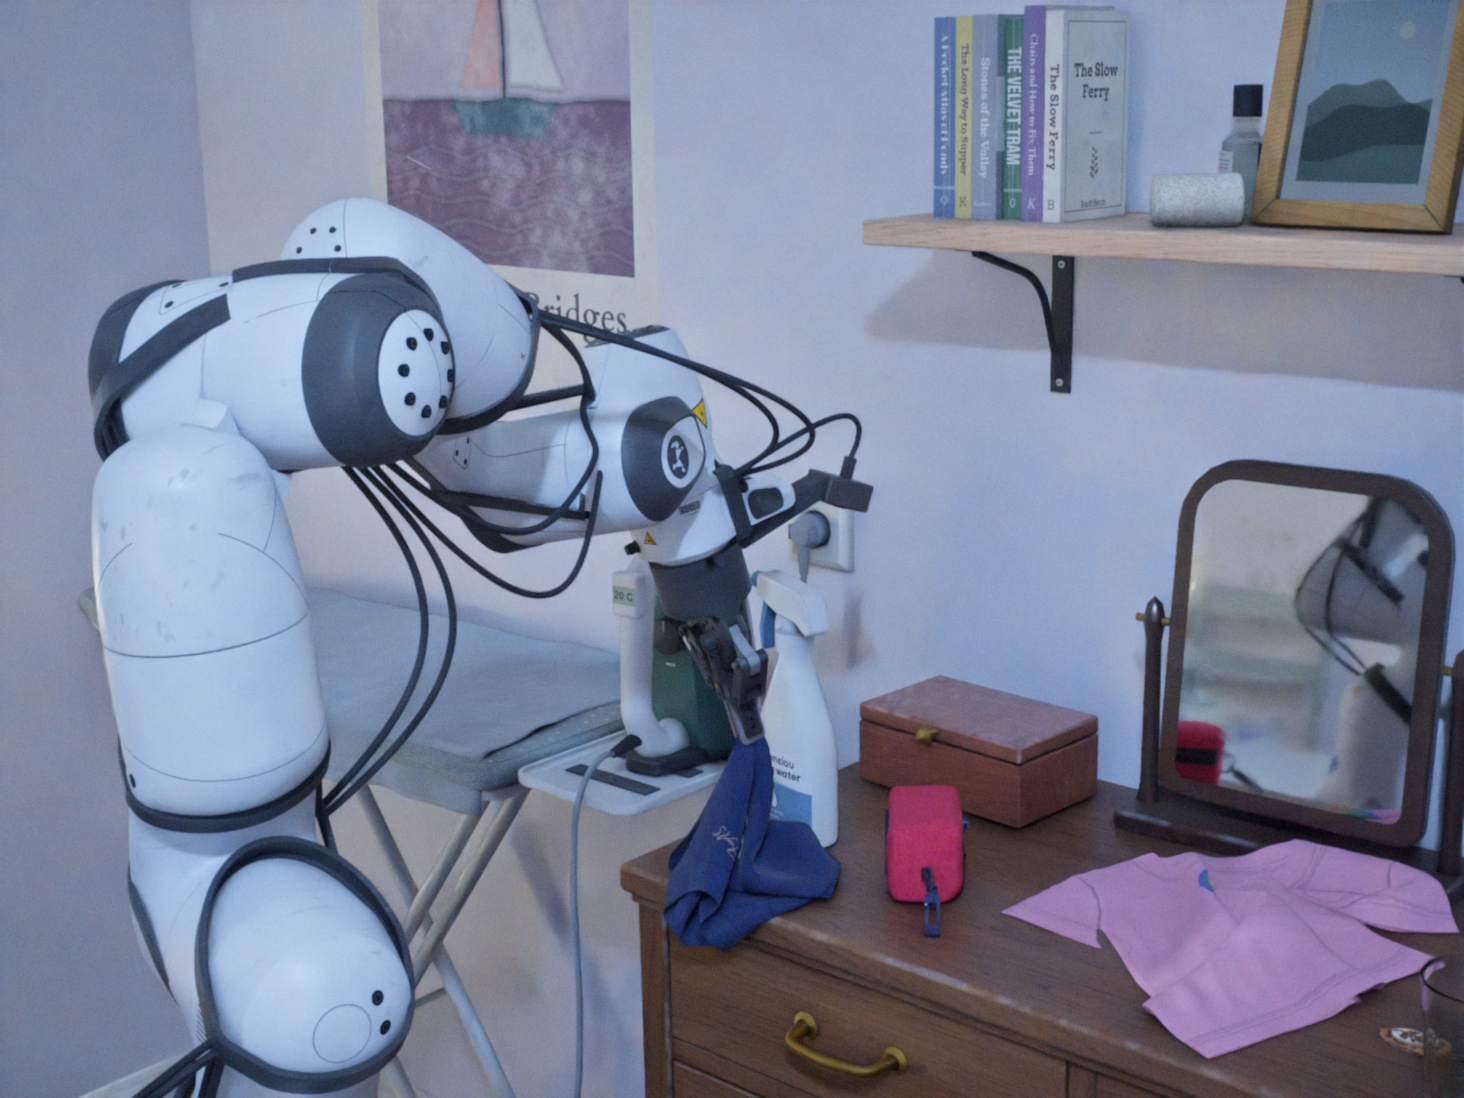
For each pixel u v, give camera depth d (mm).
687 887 1586
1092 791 1795
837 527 2030
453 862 2170
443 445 1352
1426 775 1559
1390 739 1573
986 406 1893
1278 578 1622
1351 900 1545
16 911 2643
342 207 1143
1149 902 1570
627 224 2169
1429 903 1530
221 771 1027
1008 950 1495
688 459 1442
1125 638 1837
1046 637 1897
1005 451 1888
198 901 1076
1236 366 1708
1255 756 1650
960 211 1701
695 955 1652
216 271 2719
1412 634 1554
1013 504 1894
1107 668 1857
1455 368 1579
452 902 2279
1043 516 1873
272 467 1084
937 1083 1495
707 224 2091
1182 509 1674
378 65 2403
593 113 2171
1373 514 1566
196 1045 1053
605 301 2216
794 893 1578
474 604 2477
